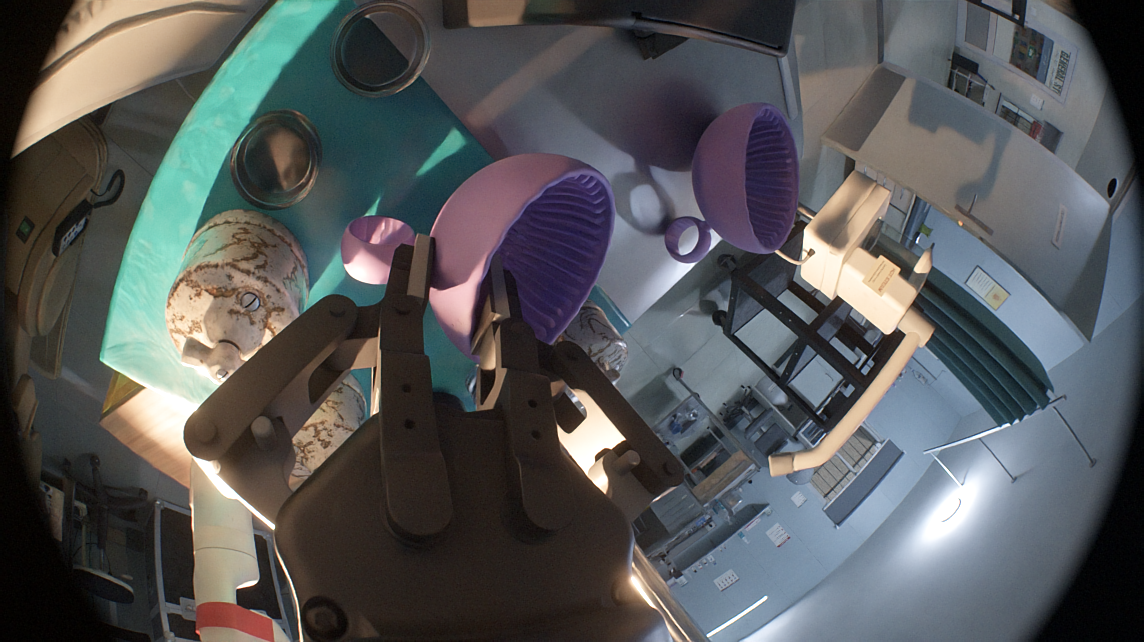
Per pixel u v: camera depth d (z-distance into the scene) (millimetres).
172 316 84
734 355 3102
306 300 150
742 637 3054
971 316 1192
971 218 1120
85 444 458
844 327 1996
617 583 68
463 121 154
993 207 1039
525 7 60
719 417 4342
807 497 3687
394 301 98
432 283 132
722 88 216
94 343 454
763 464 4198
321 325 79
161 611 402
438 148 155
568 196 186
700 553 3969
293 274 126
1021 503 824
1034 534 525
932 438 3079
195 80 425
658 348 2187
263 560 1184
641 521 4310
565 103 174
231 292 97
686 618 216
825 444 450
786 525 3639
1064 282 656
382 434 64
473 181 132
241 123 98
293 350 70
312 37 96
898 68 1639
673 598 232
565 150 191
